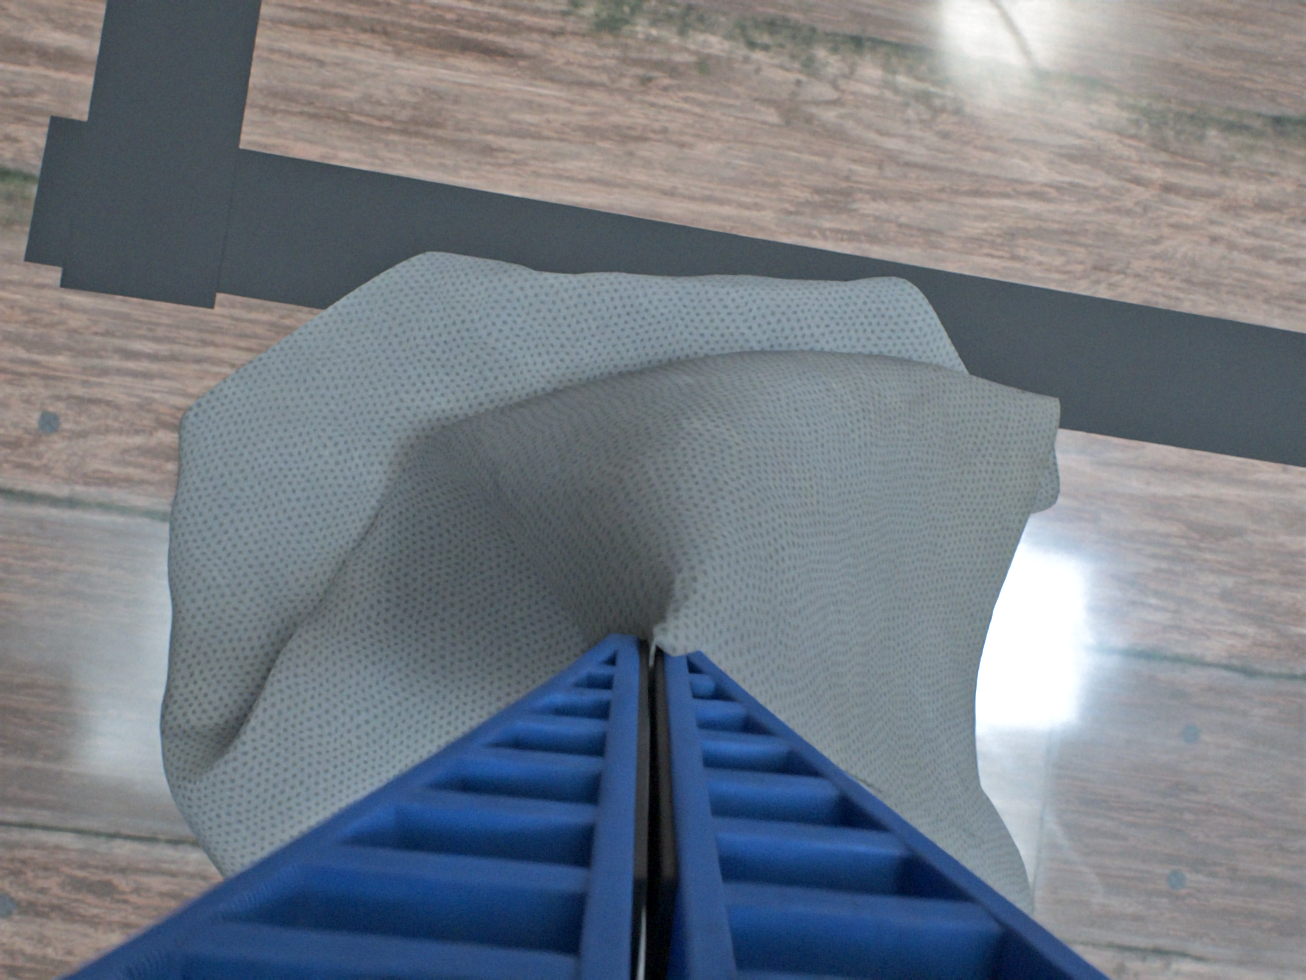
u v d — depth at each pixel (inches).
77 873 10.10
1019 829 11.03
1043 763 11.09
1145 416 11.42
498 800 3.23
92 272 10.42
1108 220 11.52
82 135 10.49
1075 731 11.15
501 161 10.90
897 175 11.31
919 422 9.67
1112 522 11.32
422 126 10.84
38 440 10.29
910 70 11.39
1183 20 11.74
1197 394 11.49
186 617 9.91
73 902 10.08
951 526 10.08
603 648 5.44
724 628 5.95
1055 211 11.46
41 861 10.07
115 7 10.59
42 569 10.23
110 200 10.48
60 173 10.45
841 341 10.70
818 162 11.23
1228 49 11.78
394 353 10.53
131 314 10.45
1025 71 11.52
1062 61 11.57
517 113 10.94
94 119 10.51
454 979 2.24
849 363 9.41
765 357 8.96
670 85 11.12
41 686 10.16
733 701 4.71
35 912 10.04
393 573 10.22
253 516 10.19
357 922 2.71
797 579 7.14
